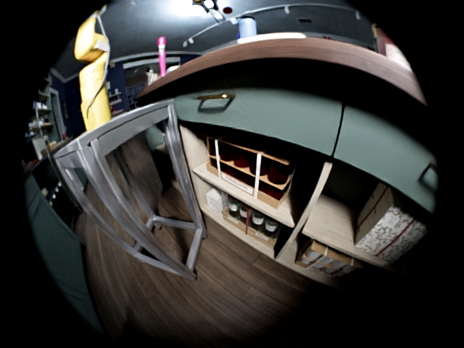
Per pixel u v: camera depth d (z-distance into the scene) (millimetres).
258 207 480
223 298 488
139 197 659
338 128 187
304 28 1357
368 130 130
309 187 544
